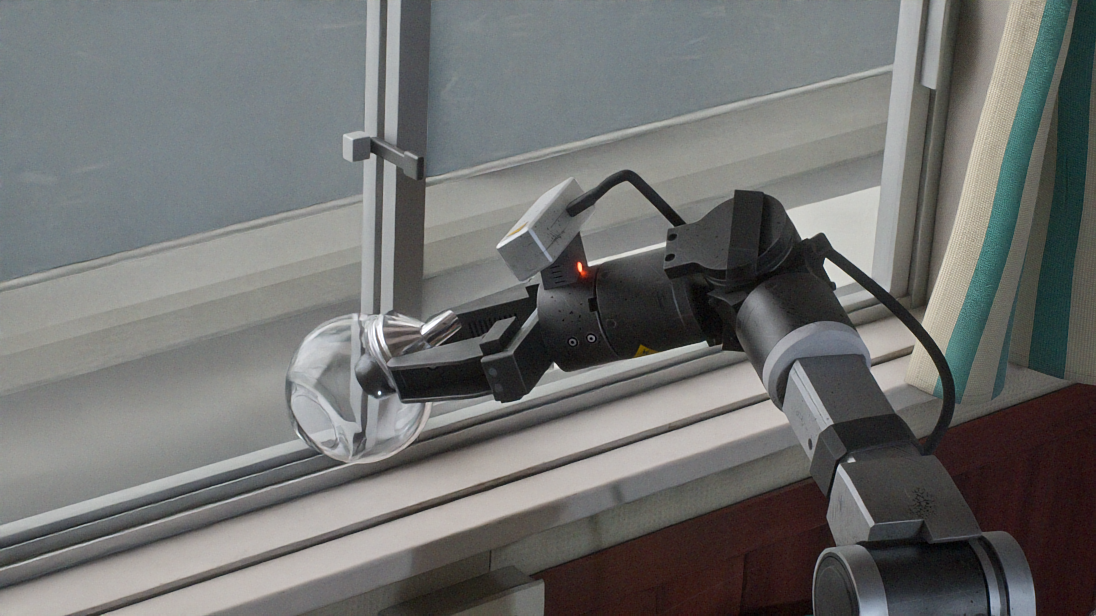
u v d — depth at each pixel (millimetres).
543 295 1411
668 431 1711
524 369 1373
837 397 1270
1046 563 2065
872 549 1190
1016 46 1675
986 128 1706
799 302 1315
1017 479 1996
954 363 1762
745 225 1351
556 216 1400
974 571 1182
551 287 1411
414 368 1414
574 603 1702
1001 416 1941
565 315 1400
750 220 1353
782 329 1305
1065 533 2067
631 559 1723
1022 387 1956
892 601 1166
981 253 1727
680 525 1746
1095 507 2082
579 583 1698
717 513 1766
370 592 1585
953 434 1910
